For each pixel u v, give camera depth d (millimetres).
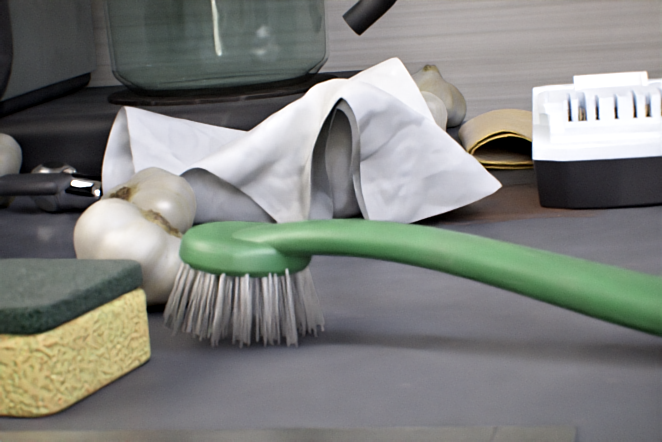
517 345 483
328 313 542
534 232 653
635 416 407
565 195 694
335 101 632
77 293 456
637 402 418
